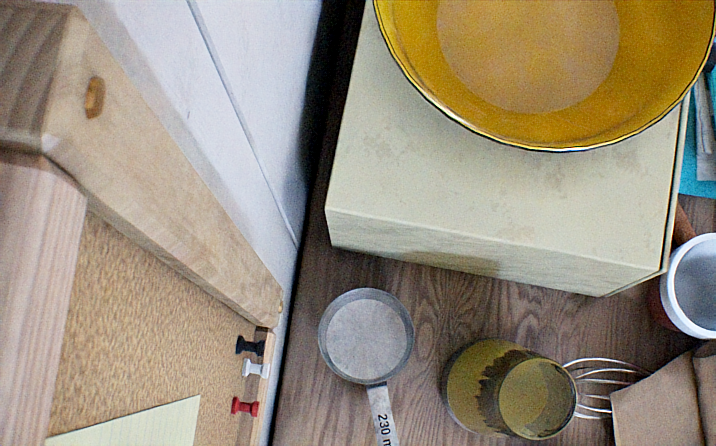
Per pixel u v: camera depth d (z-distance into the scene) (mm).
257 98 534
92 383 242
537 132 706
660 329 911
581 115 719
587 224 725
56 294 173
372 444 898
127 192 211
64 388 219
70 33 165
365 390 906
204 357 407
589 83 737
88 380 238
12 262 158
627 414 856
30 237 160
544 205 727
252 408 514
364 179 731
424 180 731
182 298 343
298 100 736
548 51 741
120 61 270
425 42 728
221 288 374
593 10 746
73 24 165
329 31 898
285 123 678
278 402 906
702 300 898
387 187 730
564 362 908
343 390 906
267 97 571
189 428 391
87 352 234
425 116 738
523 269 833
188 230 283
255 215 598
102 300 241
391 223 738
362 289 869
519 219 726
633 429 867
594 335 911
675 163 733
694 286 903
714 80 917
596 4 747
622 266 731
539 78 738
